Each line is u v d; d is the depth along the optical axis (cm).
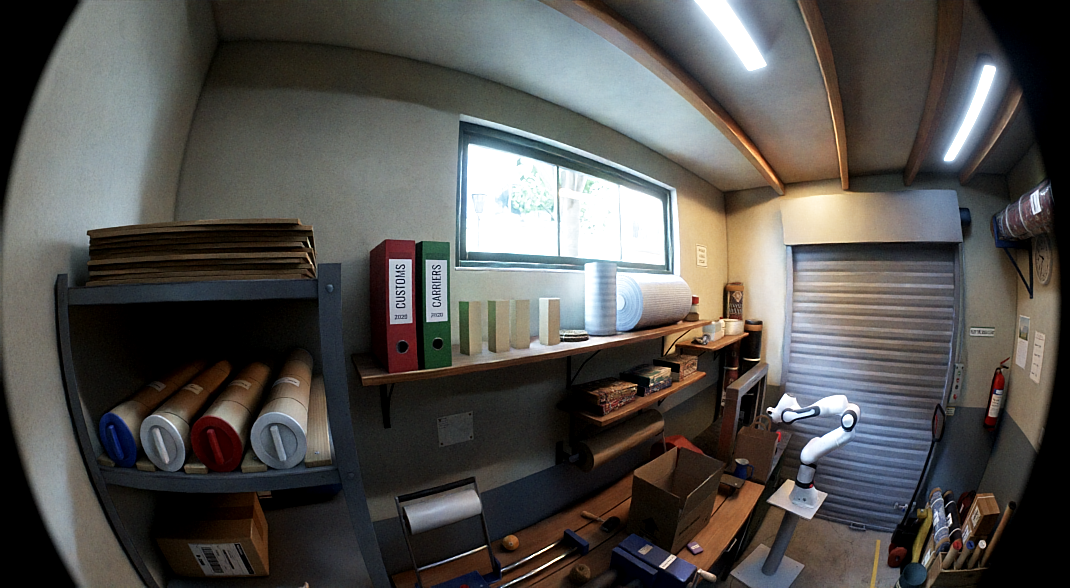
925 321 111.3
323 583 40.6
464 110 113.9
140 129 29.2
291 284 36.9
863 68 59.2
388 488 99.3
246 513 42.1
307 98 79.6
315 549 49.5
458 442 116.0
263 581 34.3
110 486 14.8
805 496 123.5
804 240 189.4
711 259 240.9
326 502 67.9
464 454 117.6
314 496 65.2
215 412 31.7
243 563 33.4
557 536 128.1
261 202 74.9
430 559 107.1
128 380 31.2
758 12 60.4
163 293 24.8
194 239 30.4
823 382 184.8
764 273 235.3
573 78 118.3
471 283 118.7
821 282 190.6
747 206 244.3
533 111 133.1
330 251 89.3
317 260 86.9
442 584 88.2
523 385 133.4
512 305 109.0
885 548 87.1
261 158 73.3
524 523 135.5
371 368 77.6
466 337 97.8
